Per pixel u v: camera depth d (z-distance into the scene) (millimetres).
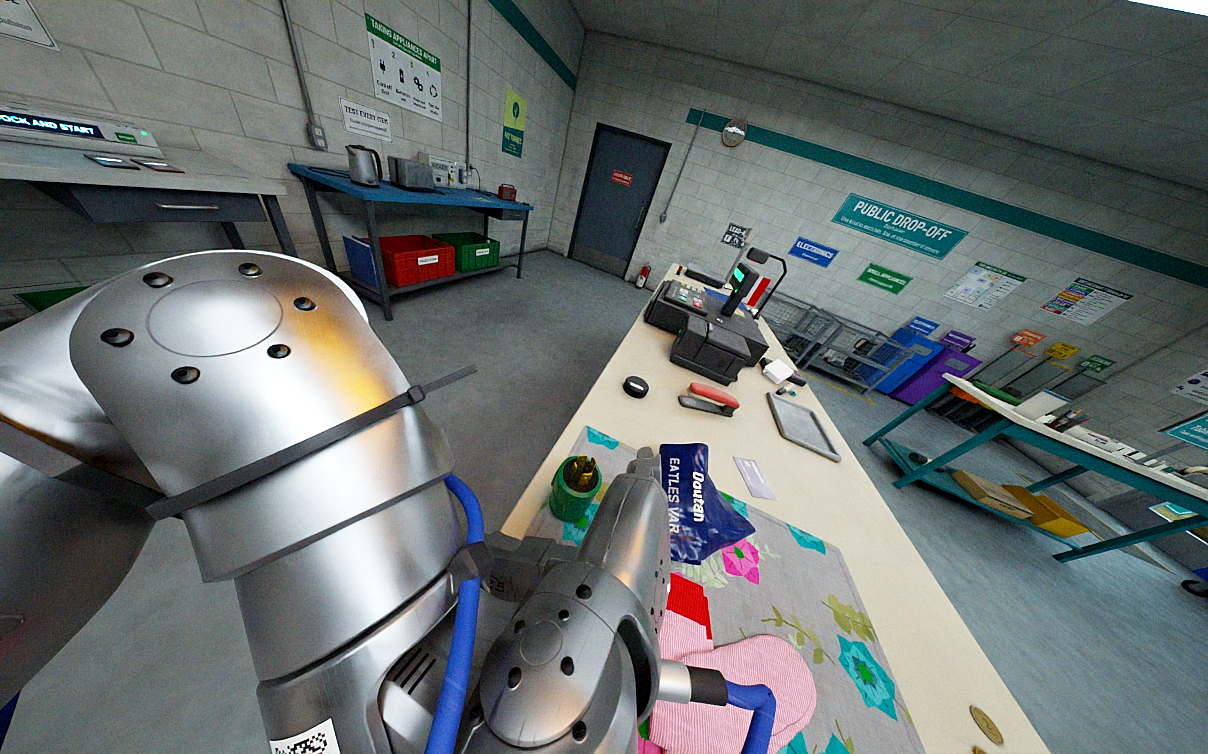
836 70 2591
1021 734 269
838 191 3248
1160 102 1738
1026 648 1229
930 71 2201
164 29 1031
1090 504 2806
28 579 53
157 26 1015
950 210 2964
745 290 862
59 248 1023
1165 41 1425
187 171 953
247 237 1509
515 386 1776
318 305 83
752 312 1521
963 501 2139
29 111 750
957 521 1899
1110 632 1442
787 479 505
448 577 81
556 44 3033
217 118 1242
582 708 62
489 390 1677
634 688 70
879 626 325
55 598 56
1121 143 2159
